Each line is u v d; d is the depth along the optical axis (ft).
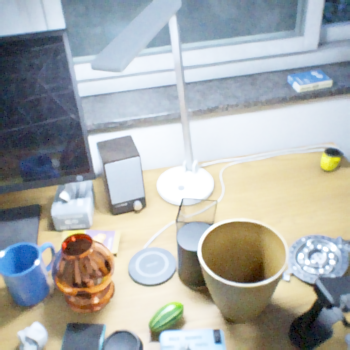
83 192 3.503
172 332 2.472
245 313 2.567
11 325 2.829
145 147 3.907
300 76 3.850
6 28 3.120
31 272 2.758
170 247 3.259
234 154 4.119
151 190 3.763
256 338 2.665
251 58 4.045
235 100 3.717
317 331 2.576
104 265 2.738
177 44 2.958
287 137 4.106
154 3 2.679
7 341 2.743
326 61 4.119
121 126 3.741
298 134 4.107
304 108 3.947
